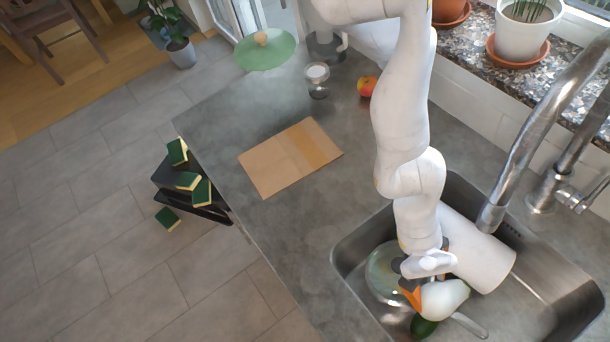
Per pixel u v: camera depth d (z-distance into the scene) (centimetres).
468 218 96.7
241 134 109.3
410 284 70.1
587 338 67.7
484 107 89.4
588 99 73.0
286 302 171.2
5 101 294.0
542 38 75.0
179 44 271.7
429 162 54.2
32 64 315.7
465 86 90.8
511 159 48.4
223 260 188.0
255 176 99.4
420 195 60.7
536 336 84.7
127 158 238.3
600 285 72.2
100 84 286.7
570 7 80.4
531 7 72.1
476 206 91.4
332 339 74.4
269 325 166.7
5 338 183.3
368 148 99.2
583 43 80.5
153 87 274.4
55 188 233.7
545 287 85.8
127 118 259.8
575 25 79.9
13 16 252.4
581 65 40.1
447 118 100.5
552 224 80.2
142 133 249.0
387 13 34.1
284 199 94.5
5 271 205.1
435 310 77.2
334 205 91.2
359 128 103.5
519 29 72.9
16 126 274.4
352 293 78.7
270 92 117.3
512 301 89.5
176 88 269.5
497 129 90.3
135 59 297.8
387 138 48.0
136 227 207.6
